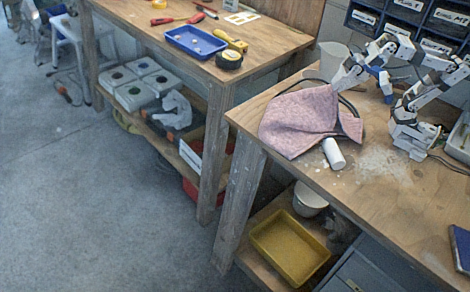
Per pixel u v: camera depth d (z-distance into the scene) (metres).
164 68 2.251
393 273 0.609
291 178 1.596
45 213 1.585
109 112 2.206
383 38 0.609
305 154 0.720
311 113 0.763
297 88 0.922
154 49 1.300
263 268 1.121
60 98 2.344
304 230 1.174
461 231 0.524
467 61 0.652
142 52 2.209
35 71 2.647
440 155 0.687
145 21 1.300
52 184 1.733
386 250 0.651
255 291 1.246
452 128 0.759
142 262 1.378
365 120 0.801
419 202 0.591
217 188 1.357
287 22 1.260
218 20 1.295
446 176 0.637
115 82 1.950
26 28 2.731
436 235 0.531
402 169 0.663
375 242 0.670
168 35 1.131
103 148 1.944
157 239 1.469
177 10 1.382
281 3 1.247
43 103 2.303
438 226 0.545
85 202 1.641
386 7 0.765
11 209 1.600
